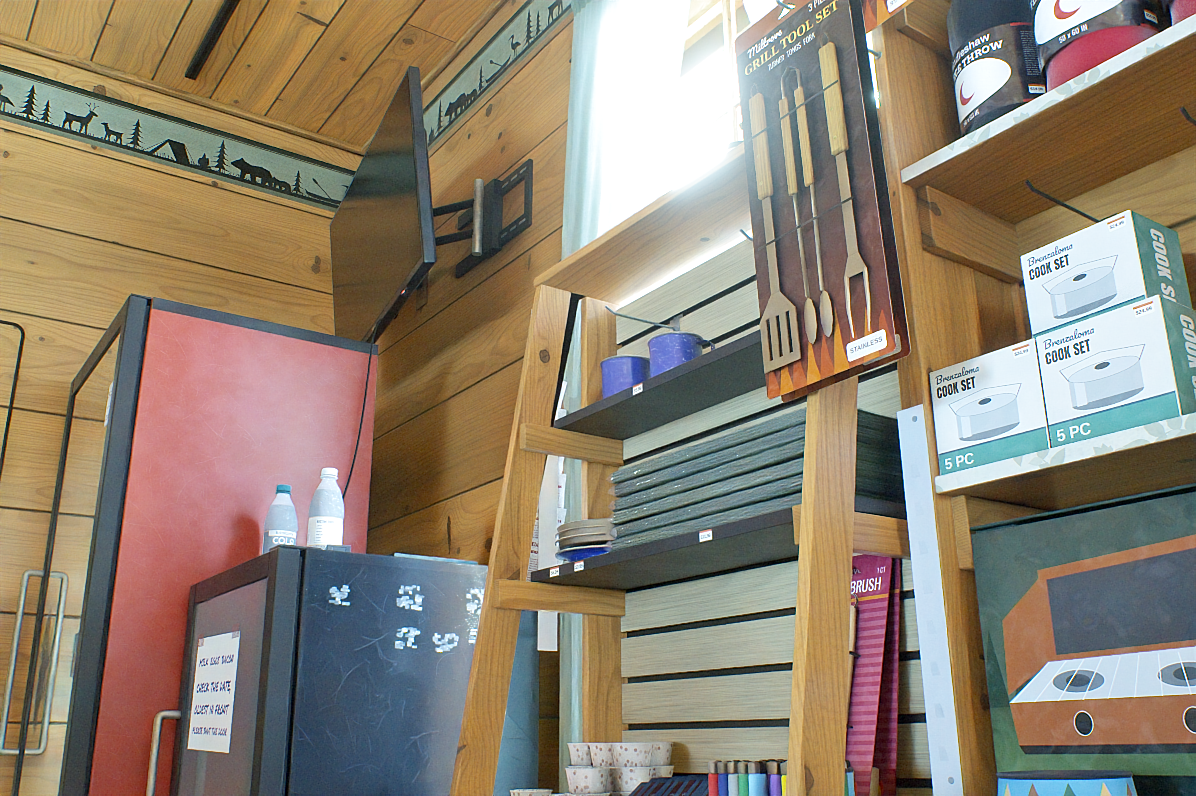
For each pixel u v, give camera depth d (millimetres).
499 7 3006
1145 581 995
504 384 2594
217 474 2377
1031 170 1299
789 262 1228
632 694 1764
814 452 1174
